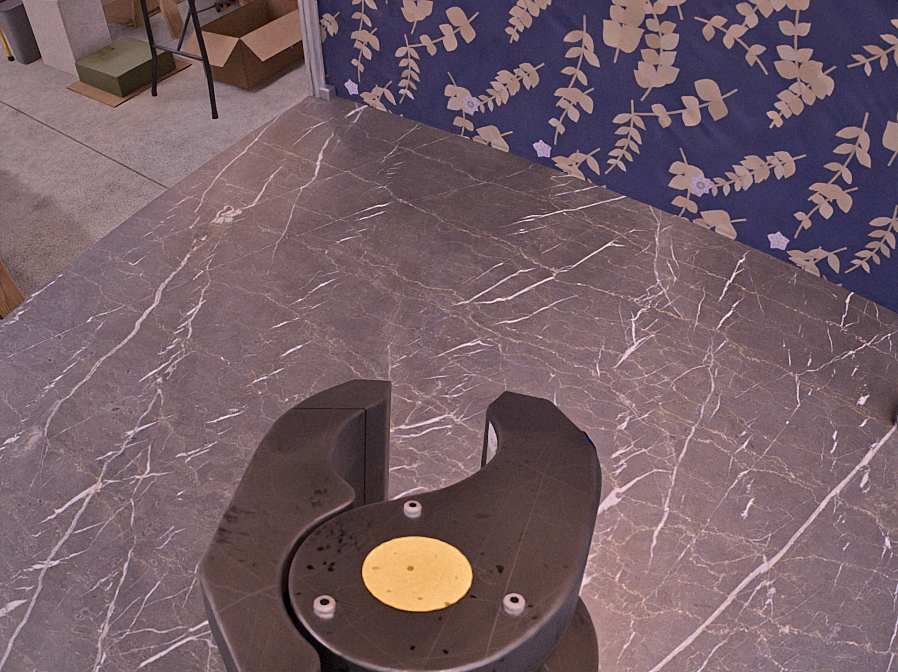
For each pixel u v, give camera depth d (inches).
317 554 3.89
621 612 16.45
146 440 19.54
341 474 5.70
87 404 20.34
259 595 3.47
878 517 18.22
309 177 29.36
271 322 23.18
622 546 17.78
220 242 26.14
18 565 16.16
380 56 31.18
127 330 22.69
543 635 3.53
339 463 5.57
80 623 15.27
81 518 17.48
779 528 18.10
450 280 24.91
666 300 24.57
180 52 95.26
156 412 20.30
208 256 25.53
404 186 28.99
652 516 18.43
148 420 20.07
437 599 3.59
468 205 28.15
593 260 25.97
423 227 27.04
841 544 17.64
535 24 25.48
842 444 20.16
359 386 7.07
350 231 26.75
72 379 21.02
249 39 99.84
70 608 15.53
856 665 15.02
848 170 22.08
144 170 89.58
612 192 29.24
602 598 16.72
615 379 21.89
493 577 3.83
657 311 24.15
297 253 25.75
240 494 4.41
